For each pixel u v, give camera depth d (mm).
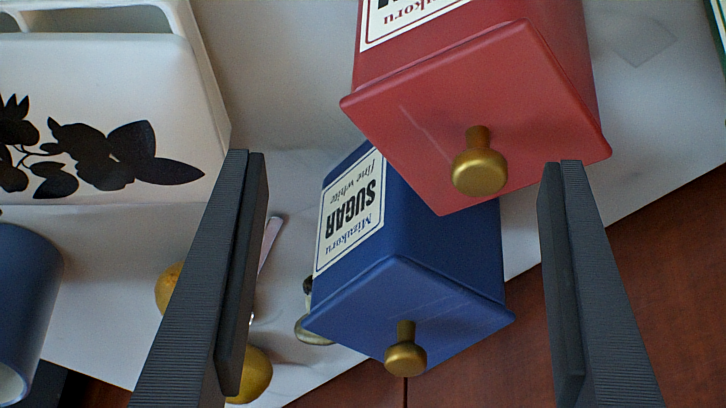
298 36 462
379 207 464
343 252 475
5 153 468
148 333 692
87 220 587
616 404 97
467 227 480
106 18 449
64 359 726
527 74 337
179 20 424
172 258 616
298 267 619
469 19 339
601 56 465
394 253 440
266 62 477
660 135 507
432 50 341
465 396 645
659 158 521
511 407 605
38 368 1181
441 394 666
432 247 454
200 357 101
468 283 457
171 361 100
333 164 536
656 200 588
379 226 456
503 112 352
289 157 533
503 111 352
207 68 466
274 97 496
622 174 533
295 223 581
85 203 506
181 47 425
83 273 634
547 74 337
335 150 527
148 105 440
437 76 339
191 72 435
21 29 431
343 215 494
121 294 652
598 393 98
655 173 531
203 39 467
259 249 123
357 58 368
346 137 518
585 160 371
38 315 575
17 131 455
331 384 786
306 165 538
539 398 589
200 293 107
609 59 466
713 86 478
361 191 489
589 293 107
